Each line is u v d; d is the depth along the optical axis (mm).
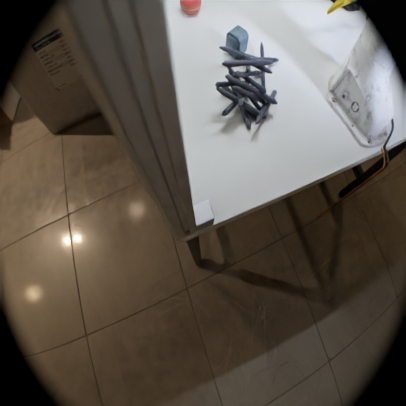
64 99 1168
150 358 946
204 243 1112
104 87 96
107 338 968
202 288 1044
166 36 87
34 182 1221
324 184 1216
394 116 512
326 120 498
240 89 428
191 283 1052
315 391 890
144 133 133
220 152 468
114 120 115
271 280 1055
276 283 1050
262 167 457
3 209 1166
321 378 908
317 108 508
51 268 1064
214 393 901
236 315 1006
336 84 488
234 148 471
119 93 102
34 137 1327
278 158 463
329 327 980
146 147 145
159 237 1121
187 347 963
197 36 587
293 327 985
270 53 567
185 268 1074
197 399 893
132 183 1216
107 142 1302
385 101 416
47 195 1194
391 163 1267
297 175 451
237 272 1067
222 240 1117
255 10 632
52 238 1115
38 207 1171
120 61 88
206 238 1120
